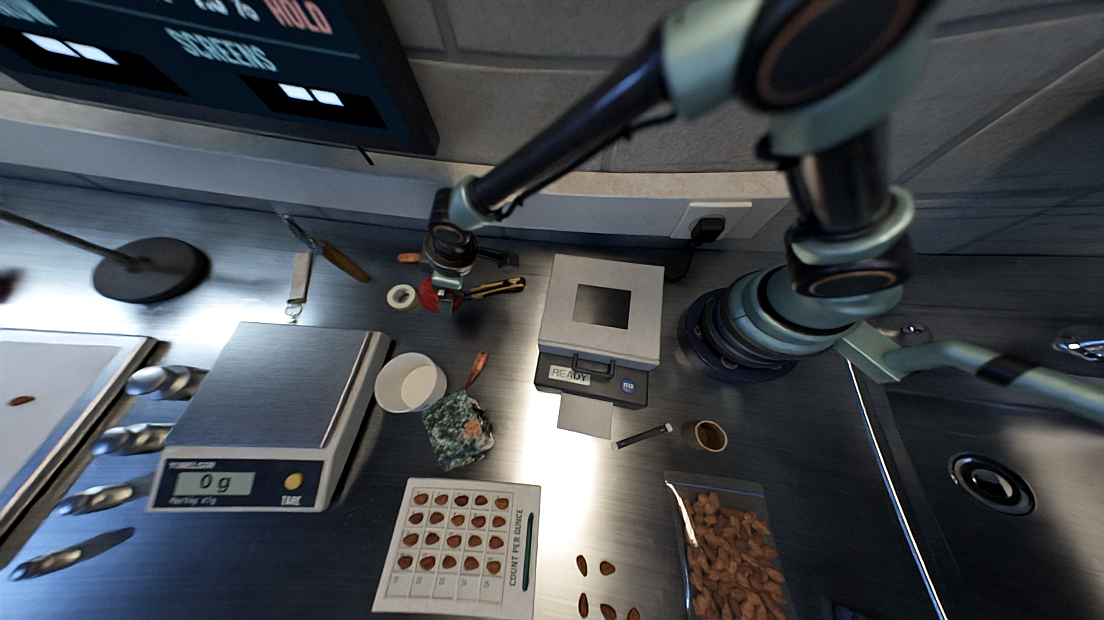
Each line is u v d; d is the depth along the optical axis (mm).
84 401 618
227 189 641
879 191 266
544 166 260
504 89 437
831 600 497
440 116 485
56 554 545
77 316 698
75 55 415
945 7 360
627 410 585
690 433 530
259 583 530
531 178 273
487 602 493
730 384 597
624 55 391
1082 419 731
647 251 709
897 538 521
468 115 476
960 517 676
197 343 670
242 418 547
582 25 371
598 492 541
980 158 497
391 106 385
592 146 241
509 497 537
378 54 340
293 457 538
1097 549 665
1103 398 338
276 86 393
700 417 578
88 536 568
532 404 595
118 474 595
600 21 367
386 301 689
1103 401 338
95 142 588
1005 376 365
